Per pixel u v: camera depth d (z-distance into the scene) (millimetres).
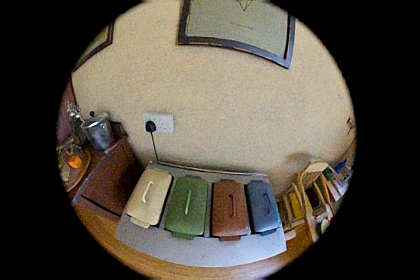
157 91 333
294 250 324
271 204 282
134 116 404
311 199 690
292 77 242
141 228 213
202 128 423
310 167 362
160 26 173
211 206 367
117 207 348
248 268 320
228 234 227
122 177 442
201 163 565
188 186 372
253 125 393
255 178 477
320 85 213
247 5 102
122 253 267
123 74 276
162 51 238
